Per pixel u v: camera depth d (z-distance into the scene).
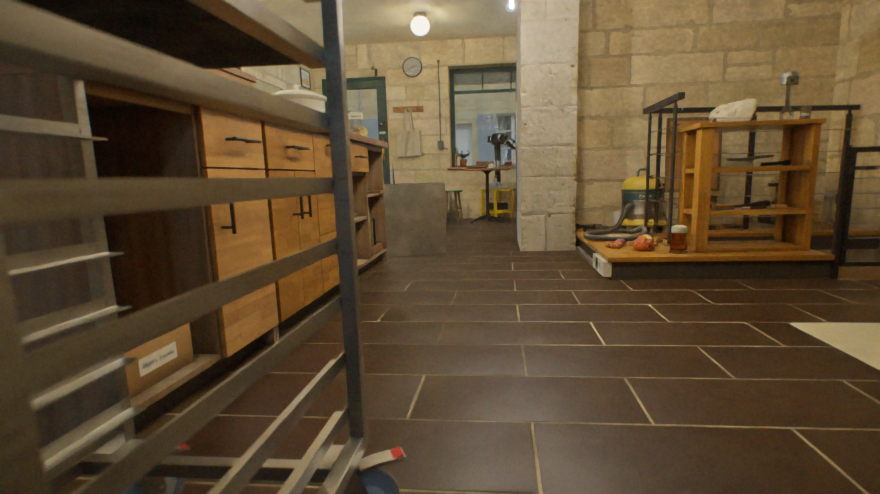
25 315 1.116
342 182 0.801
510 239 5.026
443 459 1.131
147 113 1.460
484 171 6.807
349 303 0.836
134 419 1.295
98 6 0.504
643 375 1.569
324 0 0.755
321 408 1.401
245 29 0.582
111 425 0.867
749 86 4.397
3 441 0.244
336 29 0.761
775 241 3.234
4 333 0.245
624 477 1.045
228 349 1.589
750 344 1.821
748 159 3.167
